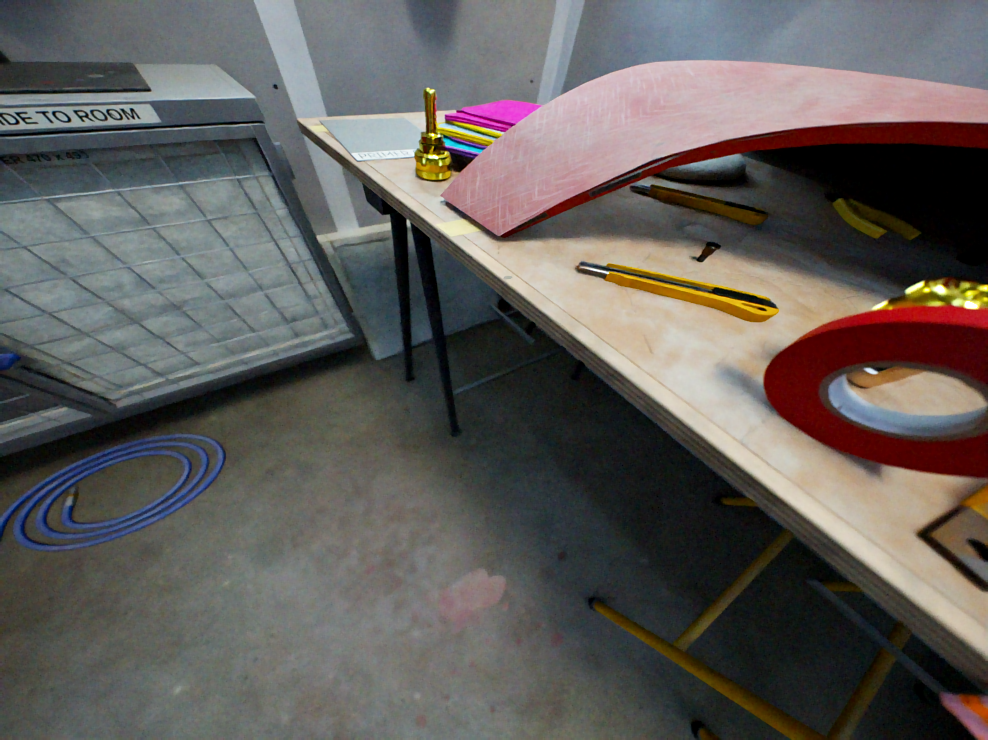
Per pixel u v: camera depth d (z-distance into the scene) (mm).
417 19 508
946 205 351
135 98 334
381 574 711
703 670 432
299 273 622
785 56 430
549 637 667
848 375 190
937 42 346
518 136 254
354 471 846
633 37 545
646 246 270
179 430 875
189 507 761
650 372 182
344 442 893
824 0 385
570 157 227
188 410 914
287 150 566
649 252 264
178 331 598
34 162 350
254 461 840
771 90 201
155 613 639
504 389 1052
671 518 839
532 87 680
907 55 363
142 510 738
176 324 585
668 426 174
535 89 687
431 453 894
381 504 801
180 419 895
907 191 365
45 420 614
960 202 340
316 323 749
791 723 331
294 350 774
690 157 200
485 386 1053
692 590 741
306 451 868
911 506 144
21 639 601
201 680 587
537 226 276
